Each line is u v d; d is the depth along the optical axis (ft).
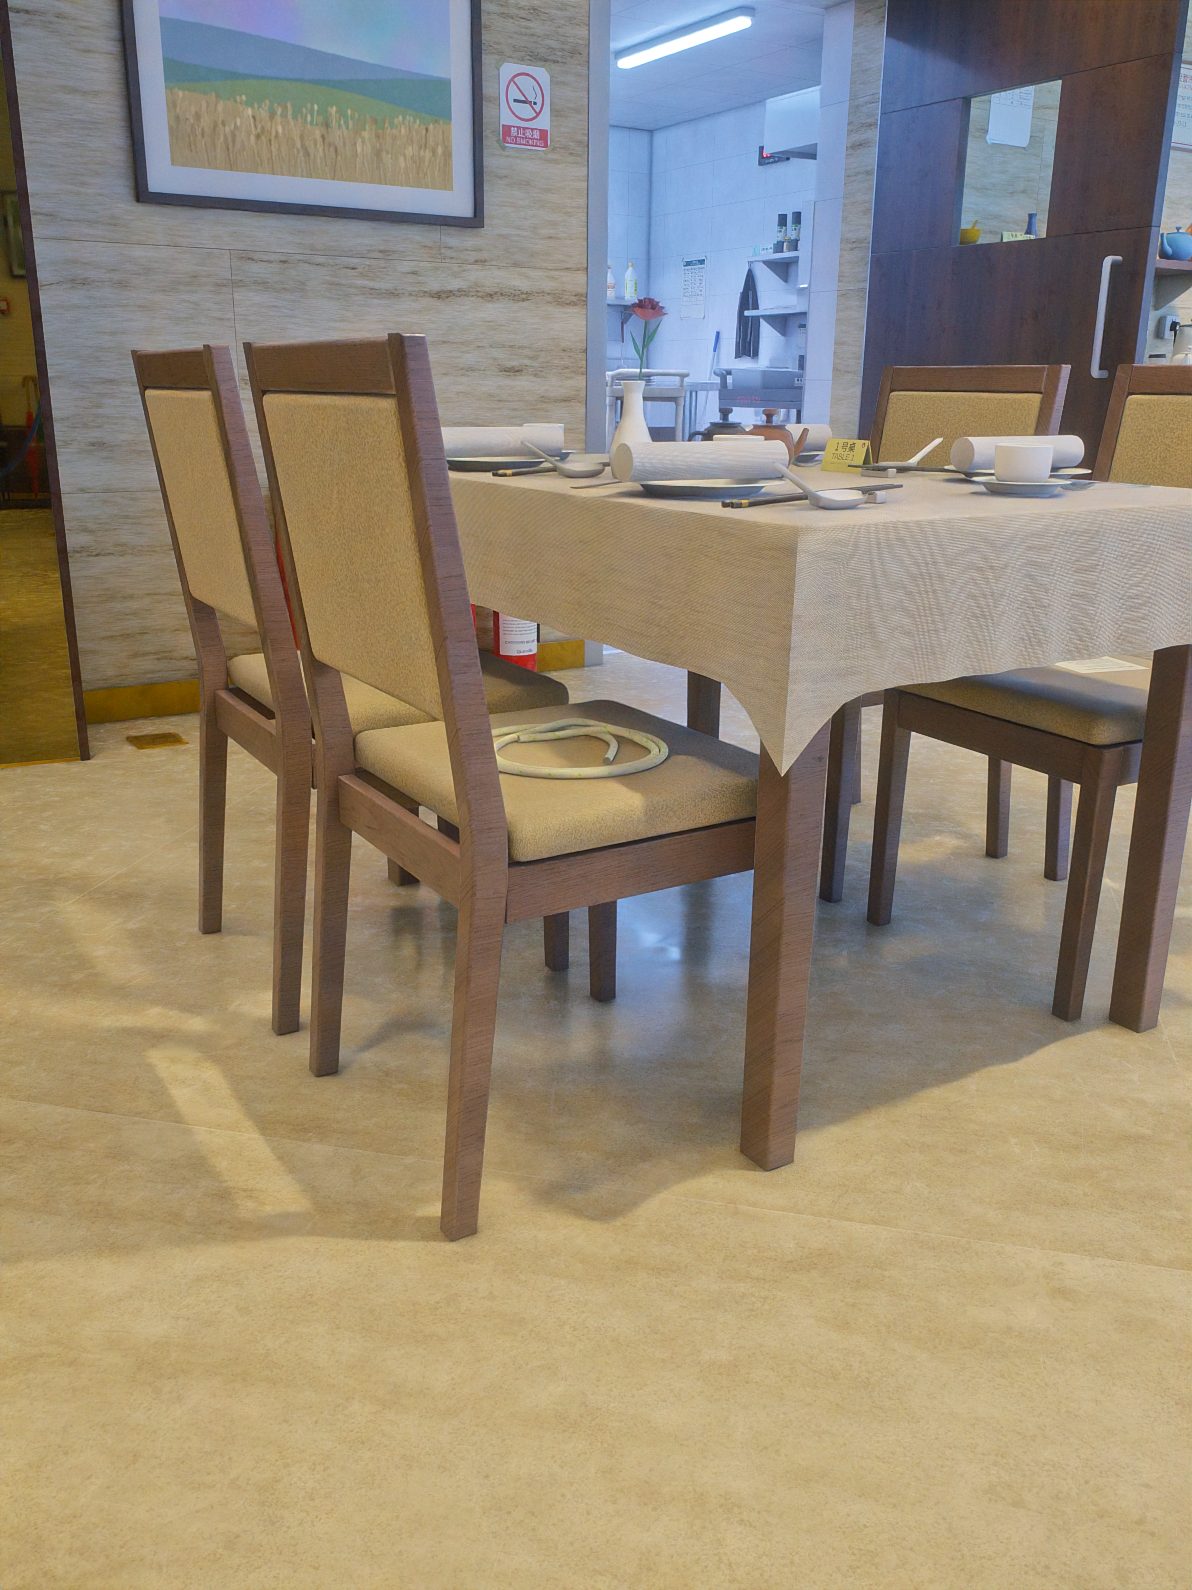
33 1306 4.299
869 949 7.091
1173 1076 5.813
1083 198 12.219
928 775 10.278
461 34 11.672
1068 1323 4.271
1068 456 6.188
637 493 5.274
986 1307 4.341
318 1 10.985
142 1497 3.569
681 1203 4.875
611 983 6.449
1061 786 7.876
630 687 13.152
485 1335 4.189
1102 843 6.060
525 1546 3.431
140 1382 3.978
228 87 10.796
